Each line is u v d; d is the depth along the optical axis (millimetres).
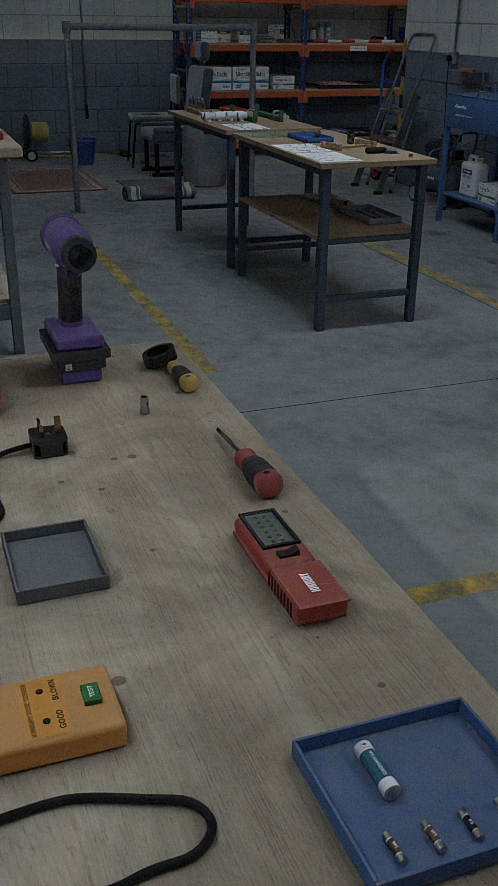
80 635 854
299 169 9242
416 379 3992
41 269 5578
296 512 1069
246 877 618
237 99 10306
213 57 10036
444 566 2646
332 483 3101
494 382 3973
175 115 6163
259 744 730
